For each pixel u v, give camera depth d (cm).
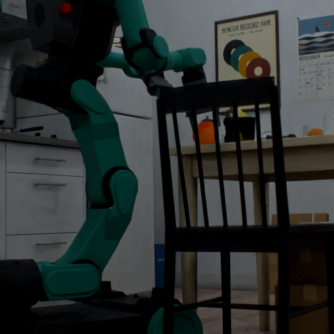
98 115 247.8
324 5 464.5
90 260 243.6
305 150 238.7
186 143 516.1
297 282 262.4
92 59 252.1
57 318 231.2
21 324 219.2
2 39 435.9
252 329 312.6
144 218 441.0
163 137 222.4
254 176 307.2
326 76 461.1
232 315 358.3
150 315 236.7
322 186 459.1
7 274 226.6
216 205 500.2
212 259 499.8
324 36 463.2
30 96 239.2
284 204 204.5
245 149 246.4
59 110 250.1
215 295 452.1
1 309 224.6
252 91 206.8
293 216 463.1
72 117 258.4
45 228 373.9
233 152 253.3
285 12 479.1
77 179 397.0
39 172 372.4
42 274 233.6
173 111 219.4
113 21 249.2
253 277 480.6
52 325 219.4
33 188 368.1
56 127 420.6
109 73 419.5
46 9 241.9
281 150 204.2
